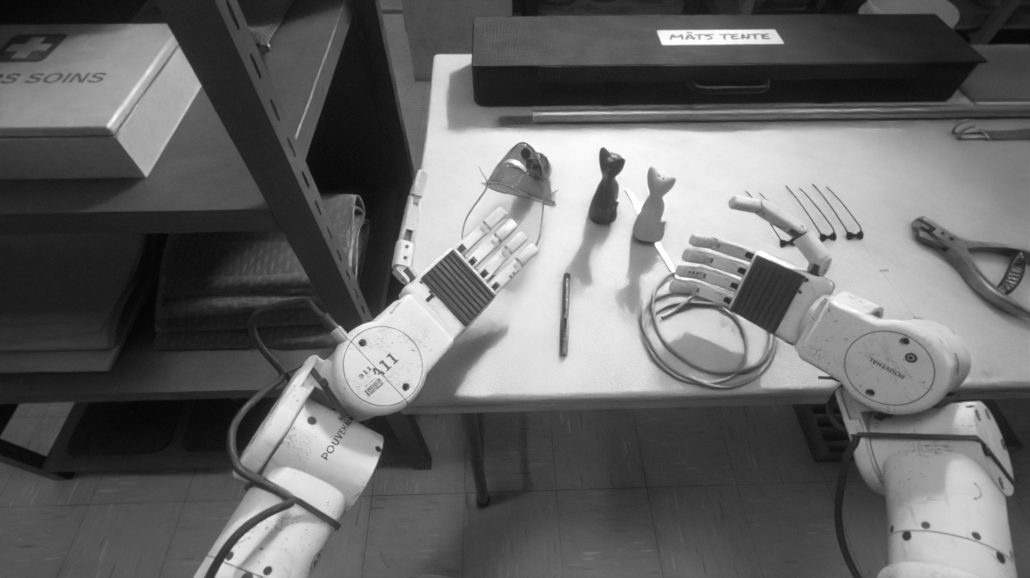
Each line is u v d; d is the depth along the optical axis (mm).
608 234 708
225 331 879
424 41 2099
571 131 847
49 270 880
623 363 586
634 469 1238
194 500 1187
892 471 426
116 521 1159
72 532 1144
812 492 1209
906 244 701
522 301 638
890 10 1996
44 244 905
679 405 590
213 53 352
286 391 396
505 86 853
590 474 1230
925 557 364
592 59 832
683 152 816
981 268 676
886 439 441
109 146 473
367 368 412
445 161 798
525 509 1181
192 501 1186
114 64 517
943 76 864
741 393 569
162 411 1208
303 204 476
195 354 858
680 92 873
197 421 1194
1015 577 351
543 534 1149
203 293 866
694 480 1224
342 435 405
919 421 428
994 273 671
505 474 1229
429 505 1185
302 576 361
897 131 854
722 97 884
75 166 491
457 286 533
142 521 1159
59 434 1178
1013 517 1179
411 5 1978
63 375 833
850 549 1136
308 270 560
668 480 1223
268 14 705
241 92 378
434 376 575
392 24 2552
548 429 1297
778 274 532
